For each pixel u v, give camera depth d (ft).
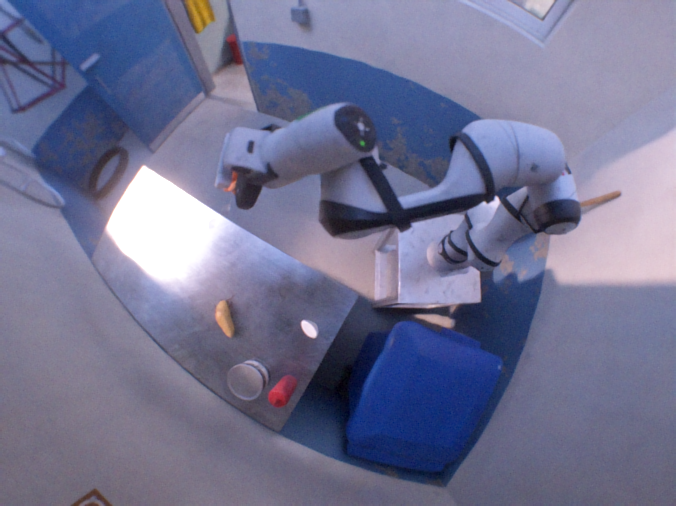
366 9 2.286
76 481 0.349
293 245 5.425
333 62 3.654
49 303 1.007
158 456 0.844
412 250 3.203
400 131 4.761
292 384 2.020
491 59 2.198
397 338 2.389
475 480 1.693
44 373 0.597
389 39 2.723
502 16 1.631
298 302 2.412
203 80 5.771
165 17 2.830
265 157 0.988
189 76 5.028
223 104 6.336
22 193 1.316
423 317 5.273
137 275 2.298
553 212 0.973
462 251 2.474
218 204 5.520
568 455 0.982
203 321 2.278
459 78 2.839
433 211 1.034
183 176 5.641
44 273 1.158
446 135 4.178
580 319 1.721
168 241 2.433
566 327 1.891
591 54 1.188
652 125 1.041
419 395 2.191
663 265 0.865
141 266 2.329
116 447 0.662
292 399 2.180
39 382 0.532
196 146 5.892
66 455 0.399
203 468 1.015
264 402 2.144
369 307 5.244
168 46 3.568
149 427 1.015
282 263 2.487
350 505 1.314
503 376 2.550
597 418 0.951
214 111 6.250
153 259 2.366
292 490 1.271
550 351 1.971
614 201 1.613
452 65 2.677
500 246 1.847
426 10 1.957
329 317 2.402
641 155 1.211
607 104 1.501
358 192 1.088
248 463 1.360
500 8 1.541
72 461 0.401
